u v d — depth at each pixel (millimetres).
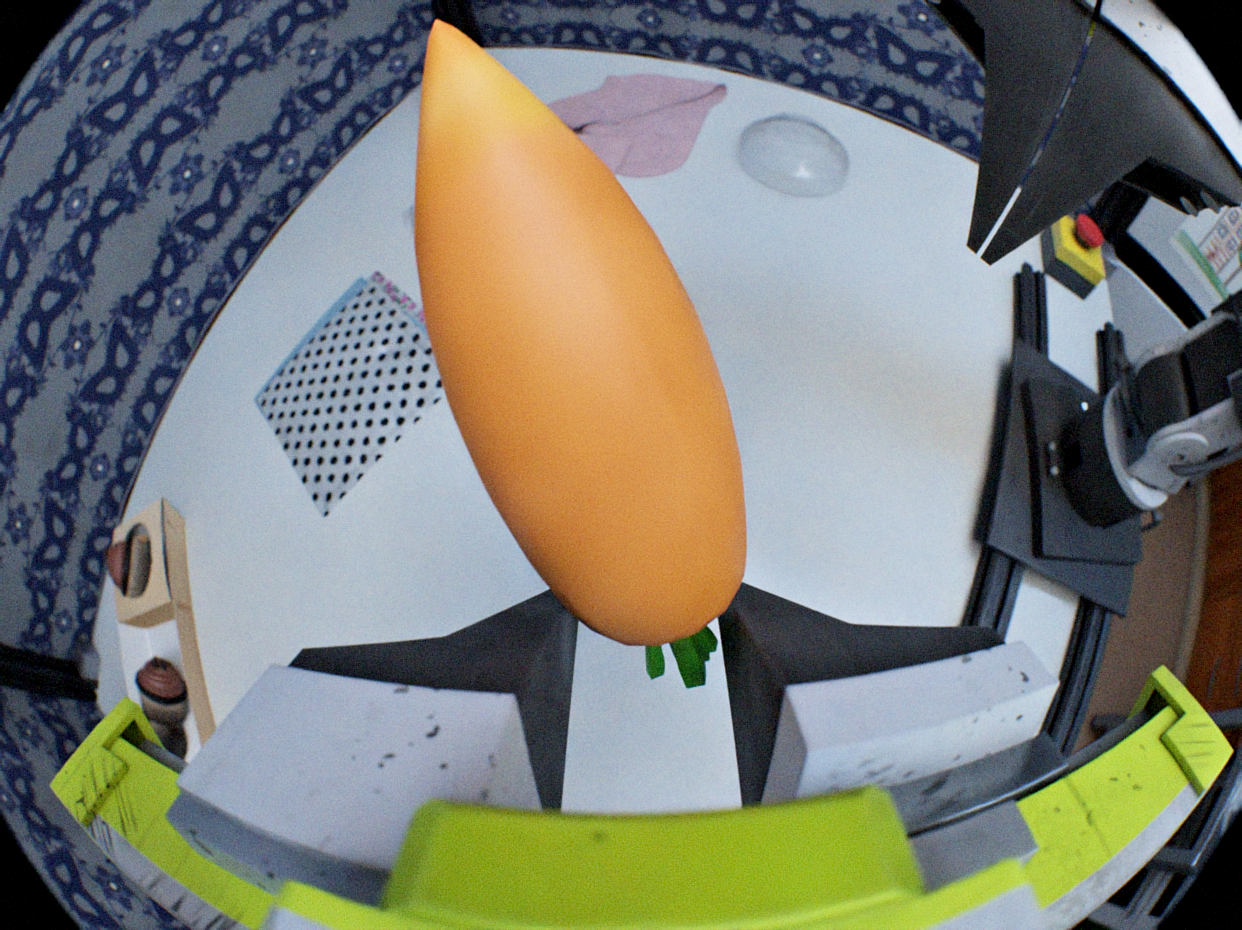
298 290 475
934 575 327
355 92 510
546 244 57
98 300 305
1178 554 1005
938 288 399
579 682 333
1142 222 350
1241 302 83
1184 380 151
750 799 69
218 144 368
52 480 299
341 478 393
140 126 244
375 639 353
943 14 57
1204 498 976
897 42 369
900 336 387
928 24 320
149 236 343
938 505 342
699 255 428
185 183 351
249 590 375
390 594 363
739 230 434
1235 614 557
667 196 455
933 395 369
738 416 379
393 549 374
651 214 448
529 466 67
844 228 427
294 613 365
